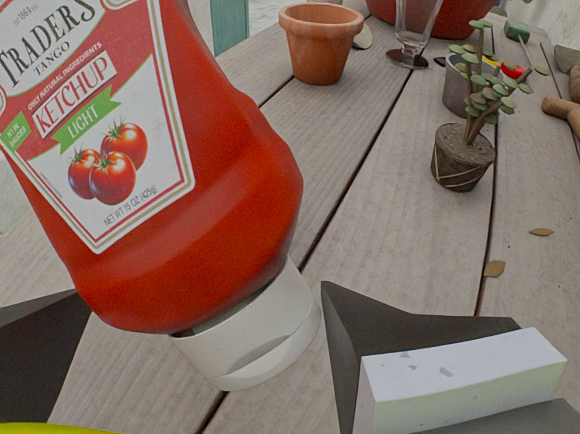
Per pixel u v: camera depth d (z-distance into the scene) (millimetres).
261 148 87
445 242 264
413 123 367
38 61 73
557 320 215
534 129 385
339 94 399
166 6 76
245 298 95
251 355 95
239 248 87
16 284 225
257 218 86
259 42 501
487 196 299
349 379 67
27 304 85
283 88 405
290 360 99
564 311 220
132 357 199
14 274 230
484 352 53
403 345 62
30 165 82
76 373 187
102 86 76
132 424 171
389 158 326
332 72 396
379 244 262
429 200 292
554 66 562
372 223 275
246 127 86
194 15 1839
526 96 448
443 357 54
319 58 375
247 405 185
